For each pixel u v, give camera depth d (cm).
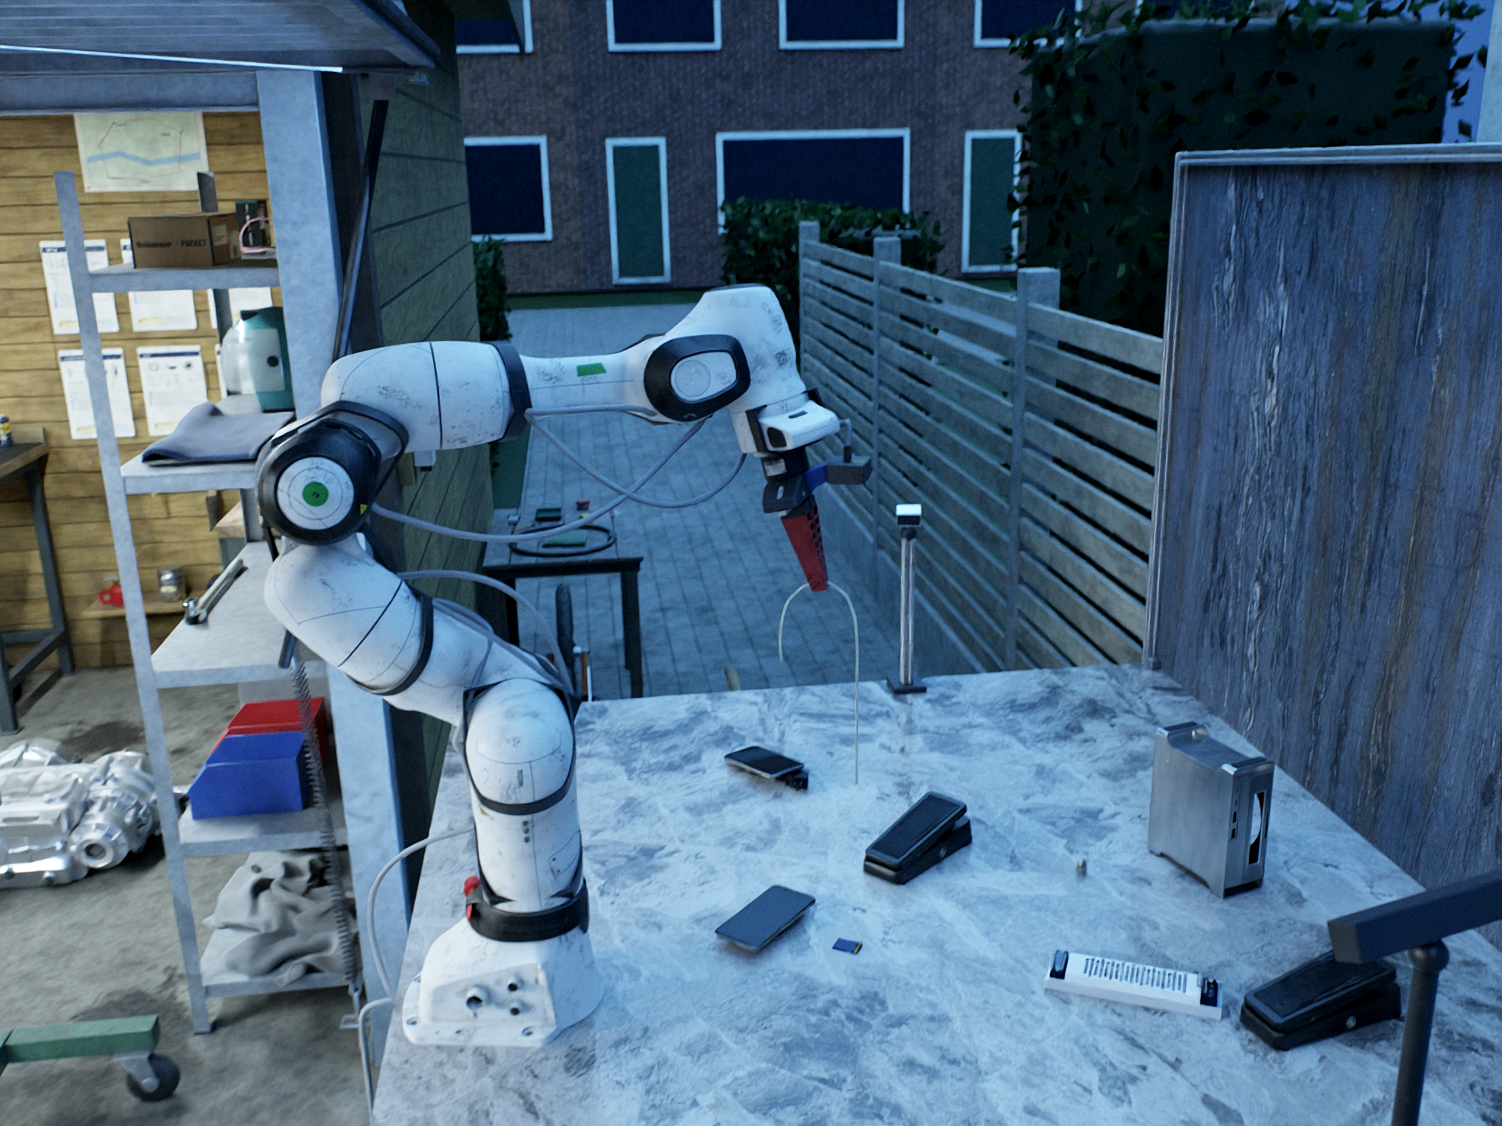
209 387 487.0
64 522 493.3
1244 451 209.1
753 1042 143.0
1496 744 154.4
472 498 427.7
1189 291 224.5
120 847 348.6
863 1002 149.4
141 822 357.9
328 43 210.5
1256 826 186.5
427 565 297.5
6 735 448.2
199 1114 264.0
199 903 341.2
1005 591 386.8
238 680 268.3
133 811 355.1
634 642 427.2
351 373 130.0
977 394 402.7
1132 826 187.3
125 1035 261.5
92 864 347.8
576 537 431.5
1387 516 172.8
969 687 238.4
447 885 176.0
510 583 480.1
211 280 246.4
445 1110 133.7
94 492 491.6
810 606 560.5
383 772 258.6
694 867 179.1
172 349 480.5
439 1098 135.4
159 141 461.3
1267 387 201.0
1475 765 158.4
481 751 130.9
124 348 478.9
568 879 144.3
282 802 287.6
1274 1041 139.4
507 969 143.4
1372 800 180.0
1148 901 168.3
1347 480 181.4
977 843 183.7
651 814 194.1
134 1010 297.7
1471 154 150.5
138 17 166.3
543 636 531.8
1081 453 321.2
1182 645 235.2
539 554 417.2
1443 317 159.3
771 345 141.5
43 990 305.9
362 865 263.5
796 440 138.9
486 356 133.8
